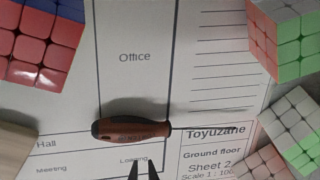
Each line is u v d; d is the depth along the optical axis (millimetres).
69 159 354
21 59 217
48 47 216
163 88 324
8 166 323
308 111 331
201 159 394
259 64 330
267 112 362
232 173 420
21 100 301
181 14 283
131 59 299
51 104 310
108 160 366
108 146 354
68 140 338
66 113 319
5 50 212
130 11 273
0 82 287
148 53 299
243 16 296
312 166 348
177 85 325
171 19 284
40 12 202
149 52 298
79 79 300
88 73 298
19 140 307
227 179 425
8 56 219
